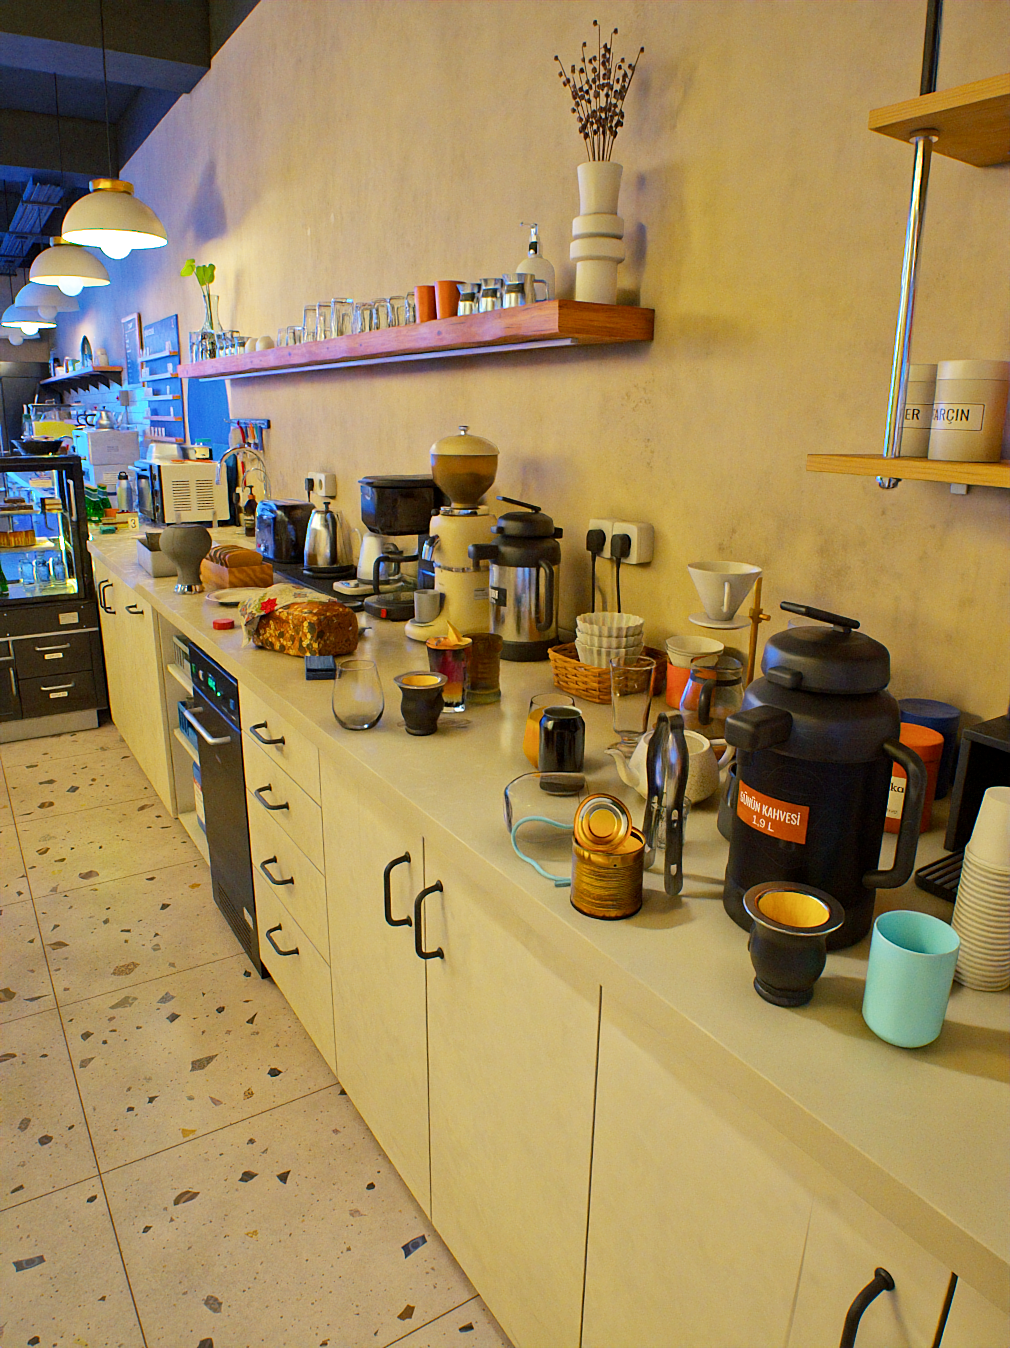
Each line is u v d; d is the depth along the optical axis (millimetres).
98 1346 1338
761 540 1581
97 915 2557
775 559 1561
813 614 834
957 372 1042
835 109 1328
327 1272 1485
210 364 3493
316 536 2787
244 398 3948
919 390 1144
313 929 1786
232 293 3904
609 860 933
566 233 1913
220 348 3467
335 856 1607
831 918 791
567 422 2006
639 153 1693
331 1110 1853
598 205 1656
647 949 900
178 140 4336
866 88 1279
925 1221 602
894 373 1101
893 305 1300
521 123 1990
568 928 942
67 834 3045
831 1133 667
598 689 1657
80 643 3901
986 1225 579
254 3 3259
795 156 1402
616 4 1682
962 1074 723
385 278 2653
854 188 1323
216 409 4343
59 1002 2168
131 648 3185
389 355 2339
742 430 1582
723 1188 818
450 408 2434
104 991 2217
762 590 1596
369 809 1434
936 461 1054
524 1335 1230
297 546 3060
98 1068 1949
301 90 2993
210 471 4030
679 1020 805
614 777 1331
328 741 1488
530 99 1950
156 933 2477
